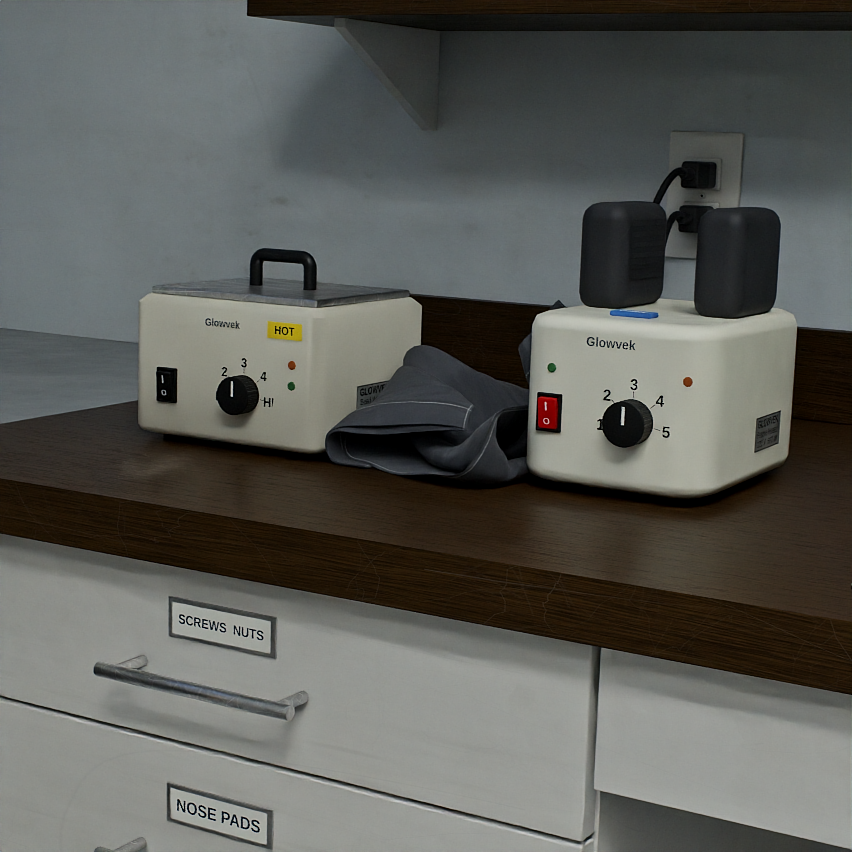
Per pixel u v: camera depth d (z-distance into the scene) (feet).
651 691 3.197
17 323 6.627
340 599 3.523
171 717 3.788
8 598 3.990
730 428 3.792
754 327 3.871
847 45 4.913
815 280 5.044
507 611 3.231
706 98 5.141
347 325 4.156
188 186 6.139
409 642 3.452
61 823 3.994
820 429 4.889
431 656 3.430
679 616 3.057
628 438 3.710
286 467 4.073
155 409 4.333
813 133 4.994
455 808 3.446
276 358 4.128
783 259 5.084
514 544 3.374
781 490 3.997
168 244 6.216
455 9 4.786
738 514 3.720
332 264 5.875
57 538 3.775
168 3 6.084
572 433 3.833
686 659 3.060
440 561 3.291
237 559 3.534
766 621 2.976
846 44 4.914
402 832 3.517
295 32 5.835
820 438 4.737
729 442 3.796
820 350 4.995
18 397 4.979
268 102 5.924
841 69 4.930
